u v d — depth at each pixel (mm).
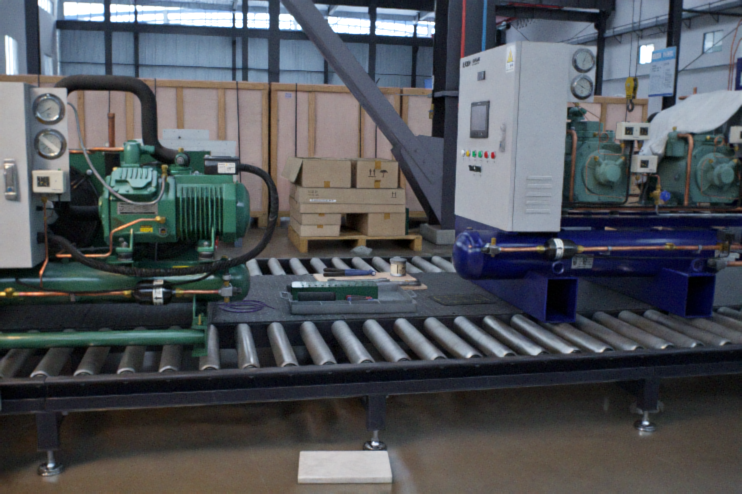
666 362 2323
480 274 2664
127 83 2227
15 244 2045
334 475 1908
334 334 2476
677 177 2892
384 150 7444
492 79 2762
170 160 2289
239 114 7071
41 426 1887
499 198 2709
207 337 2084
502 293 2929
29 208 2044
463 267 2664
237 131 7093
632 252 2764
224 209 2155
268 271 3837
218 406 2432
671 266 2818
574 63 2602
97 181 2683
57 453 2037
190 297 2237
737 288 3281
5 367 1951
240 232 2225
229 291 2176
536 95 2584
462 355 2221
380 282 3079
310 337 2336
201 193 2153
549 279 2776
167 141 5697
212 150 5787
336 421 2329
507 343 2439
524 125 2592
